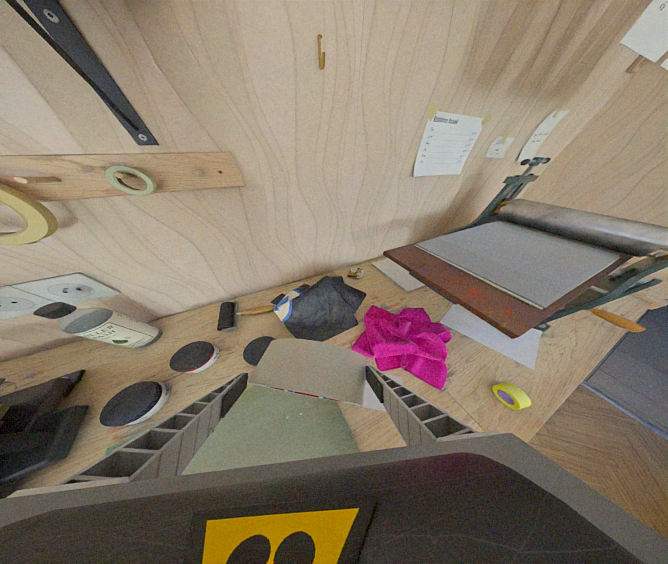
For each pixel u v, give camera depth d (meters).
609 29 0.395
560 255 0.385
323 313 0.455
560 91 0.471
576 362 0.391
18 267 0.279
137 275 0.368
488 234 0.469
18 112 0.185
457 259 0.374
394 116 0.344
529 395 0.340
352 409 0.320
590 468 0.759
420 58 0.293
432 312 0.502
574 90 0.489
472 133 0.453
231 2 0.189
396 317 0.459
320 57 0.241
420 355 0.375
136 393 0.308
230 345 0.418
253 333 0.444
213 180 0.287
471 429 0.066
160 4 0.174
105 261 0.324
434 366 0.373
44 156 0.204
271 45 0.220
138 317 0.451
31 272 0.291
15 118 0.187
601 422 0.884
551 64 0.400
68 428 0.275
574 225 0.422
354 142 0.349
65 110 0.196
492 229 0.495
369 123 0.335
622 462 0.774
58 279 0.308
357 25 0.237
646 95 0.533
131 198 0.274
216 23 0.194
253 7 0.196
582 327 0.465
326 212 0.449
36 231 0.219
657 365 1.111
